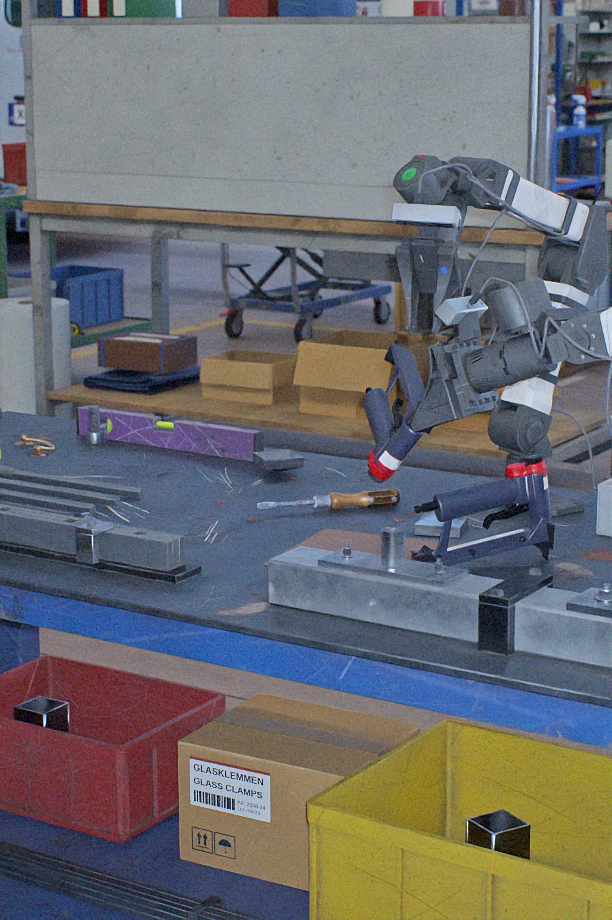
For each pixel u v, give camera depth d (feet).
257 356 21.989
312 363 20.485
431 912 8.371
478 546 8.324
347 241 19.373
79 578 8.201
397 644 7.320
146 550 8.204
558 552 8.587
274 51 19.348
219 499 9.559
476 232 18.484
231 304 29.919
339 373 20.306
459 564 8.400
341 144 19.133
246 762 9.375
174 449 10.676
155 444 10.748
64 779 10.000
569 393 25.605
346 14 19.708
